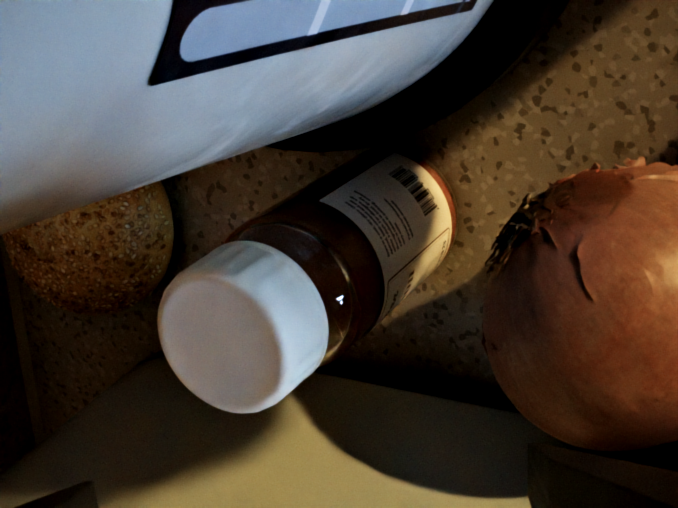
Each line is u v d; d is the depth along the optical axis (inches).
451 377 12.98
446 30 8.89
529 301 9.10
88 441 12.10
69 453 11.90
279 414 12.22
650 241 8.59
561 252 8.95
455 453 11.22
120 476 11.21
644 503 4.48
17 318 16.46
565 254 8.91
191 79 5.88
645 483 4.73
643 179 9.19
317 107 8.16
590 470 5.23
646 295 8.45
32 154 5.12
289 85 7.12
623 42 10.34
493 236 11.94
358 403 12.34
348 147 11.38
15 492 11.24
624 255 8.58
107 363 15.93
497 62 10.19
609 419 8.89
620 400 8.70
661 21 10.06
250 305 8.79
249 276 8.85
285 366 8.85
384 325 13.16
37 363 16.78
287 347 8.79
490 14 9.73
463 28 9.24
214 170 13.48
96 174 6.02
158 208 13.49
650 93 10.41
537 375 9.10
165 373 13.60
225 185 13.49
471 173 11.76
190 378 9.48
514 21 10.06
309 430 11.85
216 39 5.74
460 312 12.55
